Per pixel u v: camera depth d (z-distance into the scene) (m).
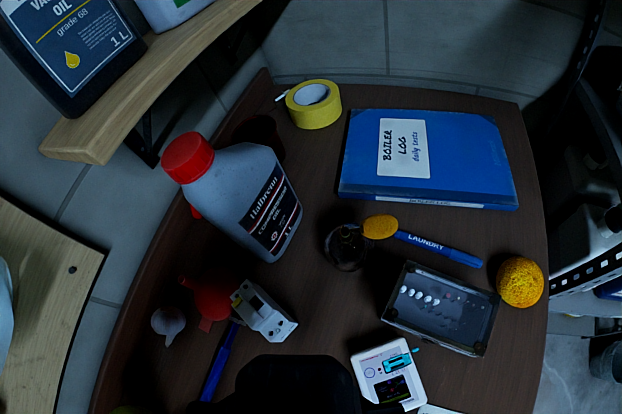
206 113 0.463
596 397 0.487
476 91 0.481
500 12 0.305
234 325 0.325
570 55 0.285
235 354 0.320
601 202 0.359
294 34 0.520
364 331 0.299
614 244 0.267
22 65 0.104
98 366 0.287
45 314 0.202
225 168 0.228
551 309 0.433
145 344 0.354
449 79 0.487
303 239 0.388
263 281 0.368
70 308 0.238
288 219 0.360
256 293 0.294
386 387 0.237
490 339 0.247
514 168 0.351
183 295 0.387
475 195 0.333
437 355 0.259
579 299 0.409
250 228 0.285
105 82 0.172
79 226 0.265
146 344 0.354
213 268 0.387
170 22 0.215
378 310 0.308
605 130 0.230
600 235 0.289
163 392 0.305
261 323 0.276
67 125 0.175
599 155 0.313
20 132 0.170
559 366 0.681
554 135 0.460
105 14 0.143
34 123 0.184
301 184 0.442
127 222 0.342
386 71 0.536
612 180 0.319
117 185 0.316
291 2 0.446
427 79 0.512
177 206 0.416
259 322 0.271
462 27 0.370
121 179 0.321
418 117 0.436
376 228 0.278
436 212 0.354
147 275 0.369
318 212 0.405
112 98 0.156
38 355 0.182
